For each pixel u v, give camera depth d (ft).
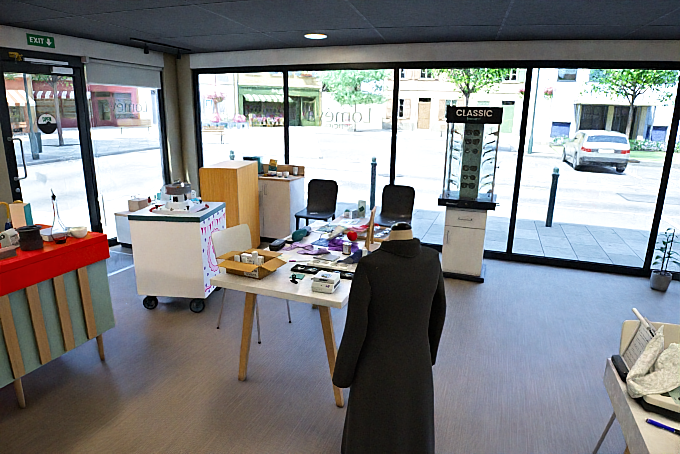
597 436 7.282
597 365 9.490
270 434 7.307
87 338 8.626
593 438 7.236
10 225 12.541
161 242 11.169
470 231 14.228
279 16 11.942
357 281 5.582
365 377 5.884
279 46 17.210
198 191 21.032
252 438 7.200
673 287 14.096
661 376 4.395
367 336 5.839
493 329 11.160
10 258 7.143
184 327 10.966
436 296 6.085
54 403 7.853
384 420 5.898
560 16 10.977
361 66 16.869
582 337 10.754
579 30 12.538
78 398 8.036
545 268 15.843
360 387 5.934
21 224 8.914
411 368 5.961
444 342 10.484
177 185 11.600
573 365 9.498
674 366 4.659
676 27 11.347
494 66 15.197
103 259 8.838
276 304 12.454
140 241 11.202
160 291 11.549
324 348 10.131
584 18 11.043
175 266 11.322
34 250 7.600
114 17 11.922
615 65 13.866
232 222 15.093
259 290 7.436
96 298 8.761
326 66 17.364
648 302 12.885
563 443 7.134
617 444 7.079
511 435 7.341
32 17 11.624
